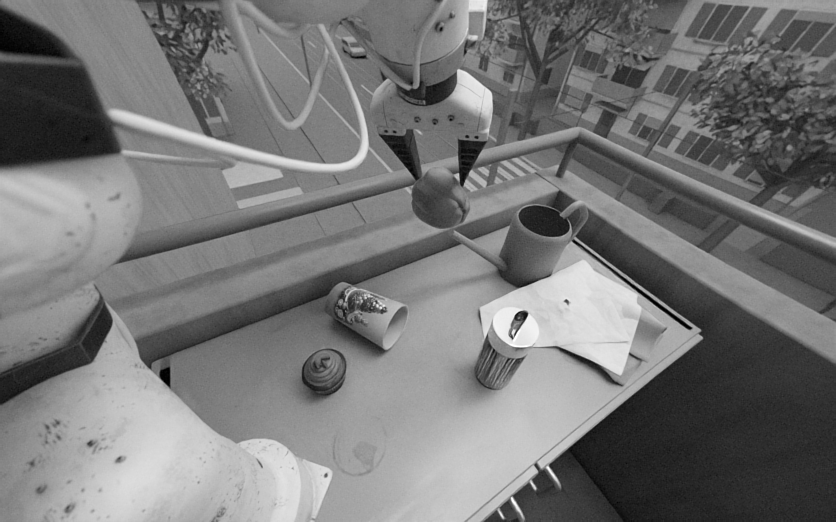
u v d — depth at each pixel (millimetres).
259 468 293
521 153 686
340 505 382
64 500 163
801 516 614
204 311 494
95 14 1986
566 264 700
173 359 498
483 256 575
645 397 798
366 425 445
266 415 447
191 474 191
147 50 3148
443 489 398
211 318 502
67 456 174
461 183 429
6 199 80
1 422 186
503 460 424
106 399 199
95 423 187
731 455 674
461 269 671
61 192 87
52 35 91
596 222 753
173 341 494
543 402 482
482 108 294
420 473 408
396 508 383
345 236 636
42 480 169
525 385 499
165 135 98
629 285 666
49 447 177
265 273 555
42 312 200
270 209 475
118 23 2462
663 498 864
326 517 374
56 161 84
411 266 669
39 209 85
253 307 532
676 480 809
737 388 619
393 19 203
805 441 566
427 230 664
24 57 74
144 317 481
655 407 784
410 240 639
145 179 1578
